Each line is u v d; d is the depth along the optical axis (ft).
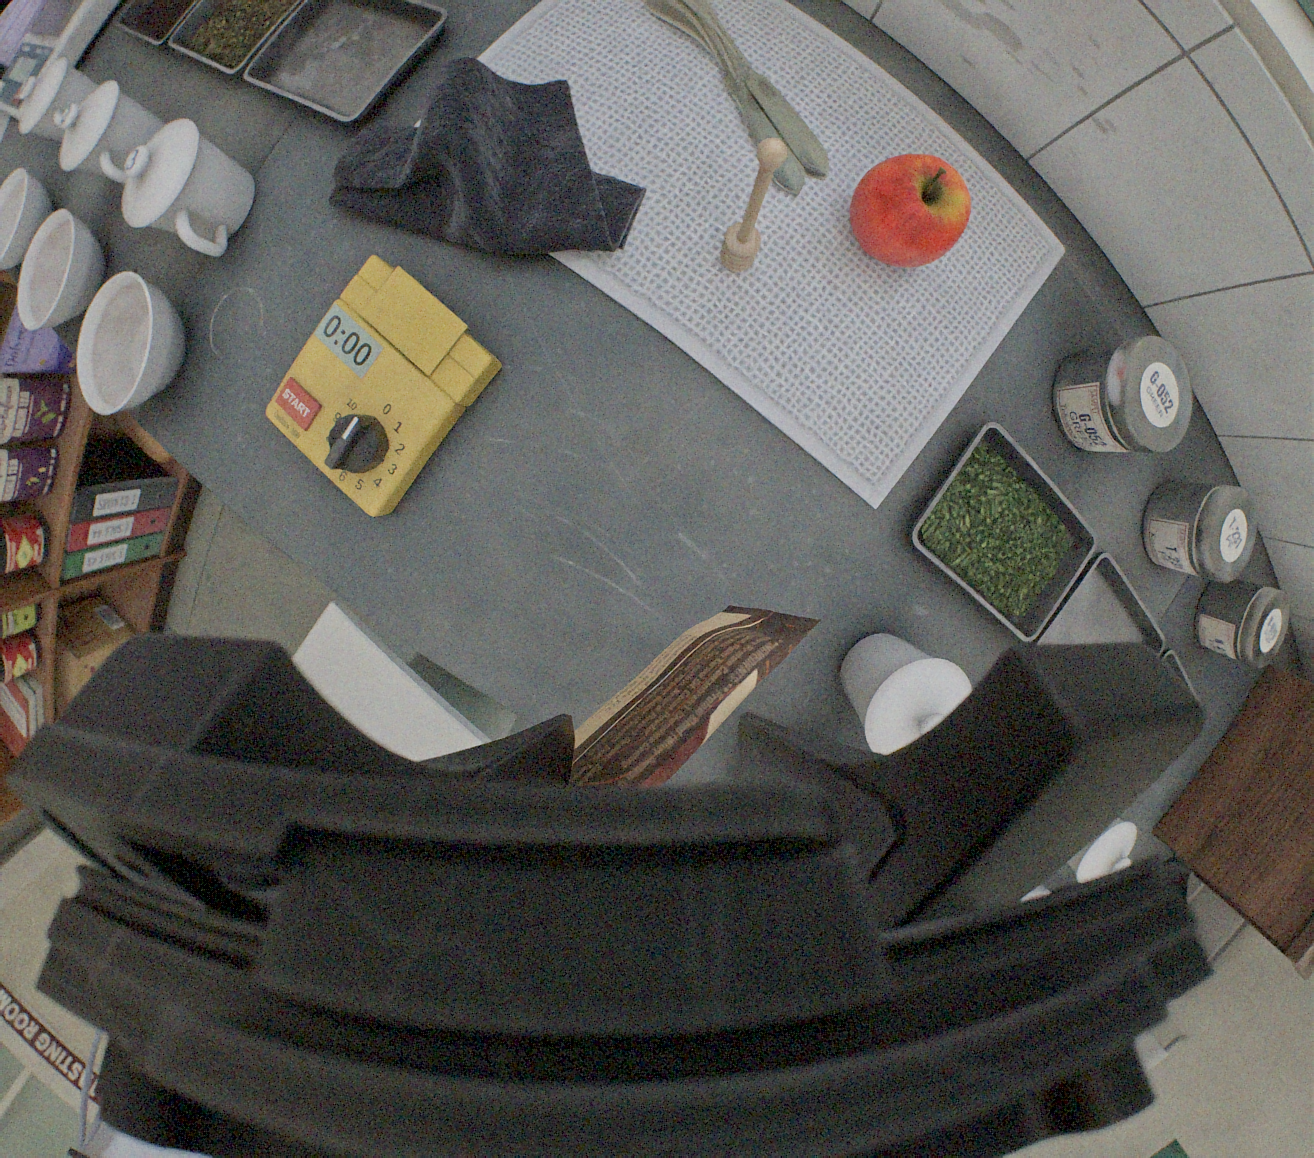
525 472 0.903
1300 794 1.077
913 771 0.173
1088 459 1.058
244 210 0.622
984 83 0.708
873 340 0.912
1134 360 0.779
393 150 0.631
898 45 0.733
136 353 0.638
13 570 1.436
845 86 0.750
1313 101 0.263
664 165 0.768
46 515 1.670
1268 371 0.778
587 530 0.950
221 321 0.699
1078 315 0.957
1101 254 0.920
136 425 2.262
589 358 0.864
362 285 0.698
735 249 0.758
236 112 0.543
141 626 3.025
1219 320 0.797
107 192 0.488
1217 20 0.271
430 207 0.703
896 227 0.708
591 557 0.965
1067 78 0.575
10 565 1.390
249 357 0.738
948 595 1.098
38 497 1.618
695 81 0.719
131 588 2.920
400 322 0.724
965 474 1.015
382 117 0.645
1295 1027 1.486
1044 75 0.601
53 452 1.553
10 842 1.896
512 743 0.295
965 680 0.899
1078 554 1.074
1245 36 0.264
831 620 1.073
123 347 0.605
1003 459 1.013
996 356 0.962
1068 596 1.083
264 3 0.427
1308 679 1.482
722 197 0.799
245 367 0.742
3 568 1.334
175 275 0.634
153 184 0.401
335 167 0.601
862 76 0.745
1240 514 0.922
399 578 0.918
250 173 0.611
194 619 3.413
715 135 0.761
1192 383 1.025
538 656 1.004
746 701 1.097
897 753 0.185
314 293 0.733
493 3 0.597
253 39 0.466
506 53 0.640
